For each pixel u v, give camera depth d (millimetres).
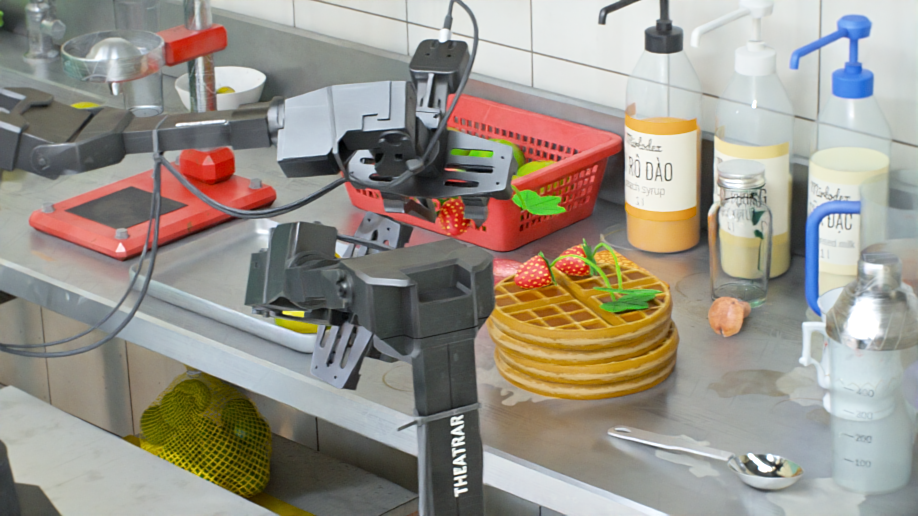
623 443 2209
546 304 2328
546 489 2170
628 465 2168
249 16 3124
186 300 2513
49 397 3731
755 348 2392
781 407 2267
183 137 2075
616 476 2149
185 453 2917
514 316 2299
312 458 3064
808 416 2248
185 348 2480
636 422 2248
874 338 2032
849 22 2381
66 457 2439
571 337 2259
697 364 2362
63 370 3681
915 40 2436
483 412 2277
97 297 2566
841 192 2421
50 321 3665
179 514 2320
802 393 2294
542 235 2676
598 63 2743
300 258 1921
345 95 2052
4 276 2673
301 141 2044
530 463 2179
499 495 3081
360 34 2999
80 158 2065
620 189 2755
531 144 2792
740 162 2462
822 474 2140
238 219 2761
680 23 2642
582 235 2684
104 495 2361
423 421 1689
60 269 2638
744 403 2278
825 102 2539
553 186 2651
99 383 3624
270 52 3101
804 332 2215
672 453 2187
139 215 2716
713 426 2235
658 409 2272
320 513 2928
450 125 2873
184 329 2478
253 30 3111
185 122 2084
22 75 3301
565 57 2775
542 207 2287
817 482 2126
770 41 2564
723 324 2413
